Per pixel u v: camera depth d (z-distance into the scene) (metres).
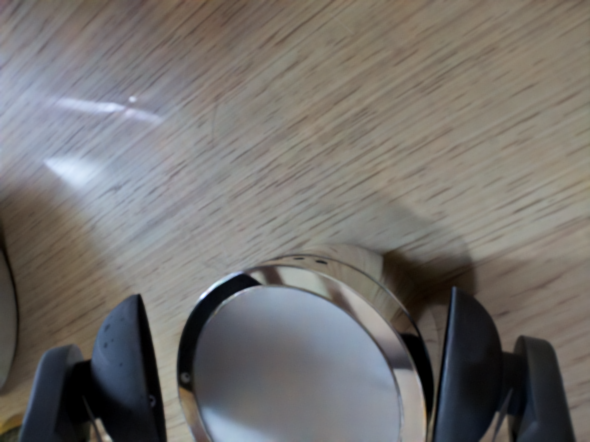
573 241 0.123
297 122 0.153
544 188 0.125
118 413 0.087
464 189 0.133
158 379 0.123
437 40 0.133
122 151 0.185
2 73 0.211
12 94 0.209
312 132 0.151
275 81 0.155
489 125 0.129
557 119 0.122
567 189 0.122
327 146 0.149
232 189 0.165
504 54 0.126
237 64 0.160
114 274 0.193
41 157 0.205
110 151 0.188
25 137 0.208
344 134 0.147
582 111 0.120
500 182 0.129
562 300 0.125
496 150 0.129
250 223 0.163
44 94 0.201
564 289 0.125
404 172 0.140
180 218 0.176
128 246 0.188
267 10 0.154
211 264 0.172
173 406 0.186
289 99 0.153
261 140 0.159
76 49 0.191
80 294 0.202
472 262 0.134
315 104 0.150
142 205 0.183
